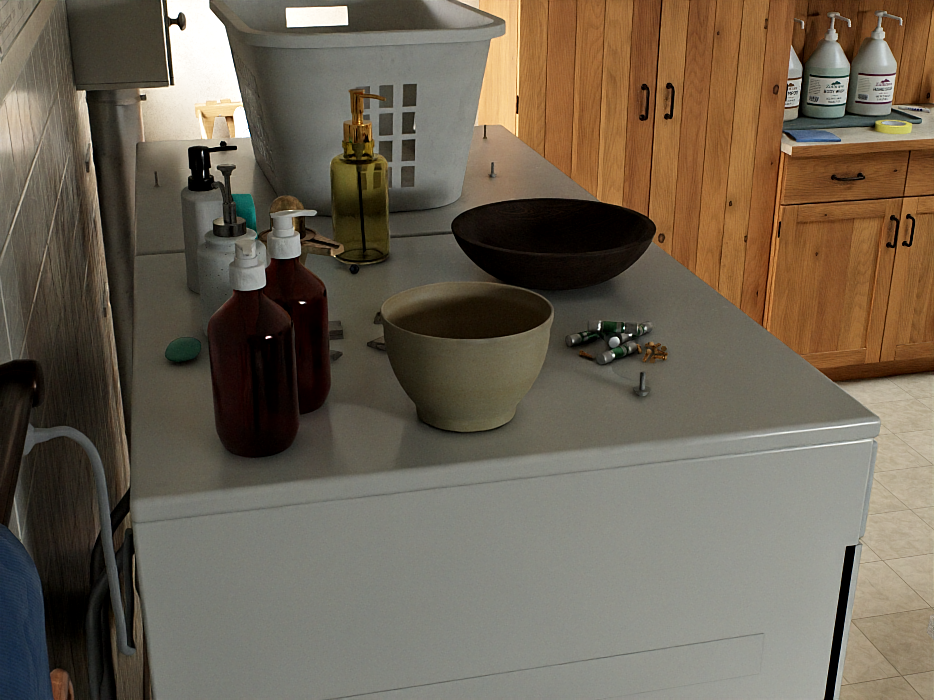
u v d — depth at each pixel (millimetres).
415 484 1071
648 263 1597
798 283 4149
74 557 1510
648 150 3865
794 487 1172
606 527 1137
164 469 1065
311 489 1048
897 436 4003
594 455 1104
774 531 1187
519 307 1191
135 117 2385
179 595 1056
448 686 1161
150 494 1024
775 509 1177
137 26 2259
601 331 1301
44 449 1311
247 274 1034
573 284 1446
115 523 1274
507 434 1131
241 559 1057
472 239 1457
